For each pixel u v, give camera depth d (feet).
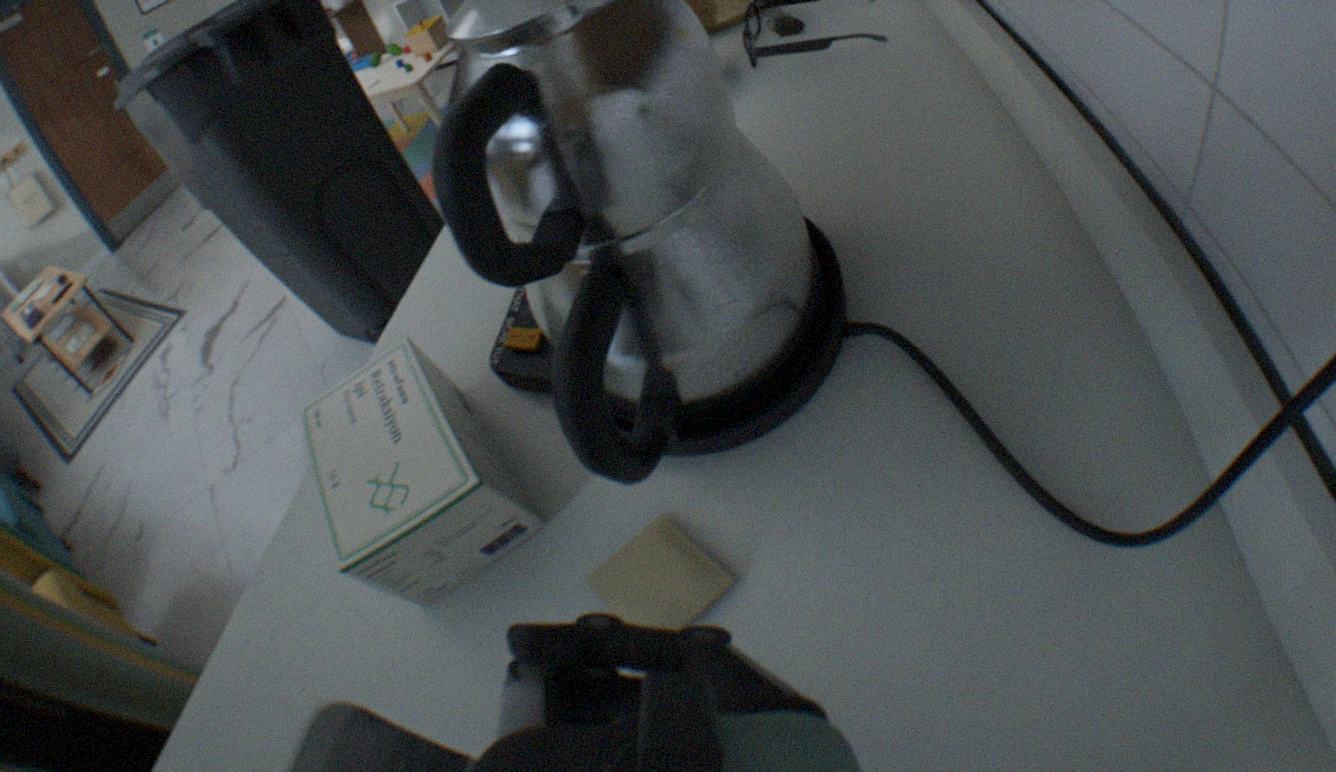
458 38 0.733
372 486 0.680
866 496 0.635
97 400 4.495
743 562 0.597
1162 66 0.652
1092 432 0.532
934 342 0.849
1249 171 0.438
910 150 1.356
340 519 0.613
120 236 9.892
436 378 0.984
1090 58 0.908
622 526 0.719
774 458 0.766
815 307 0.910
